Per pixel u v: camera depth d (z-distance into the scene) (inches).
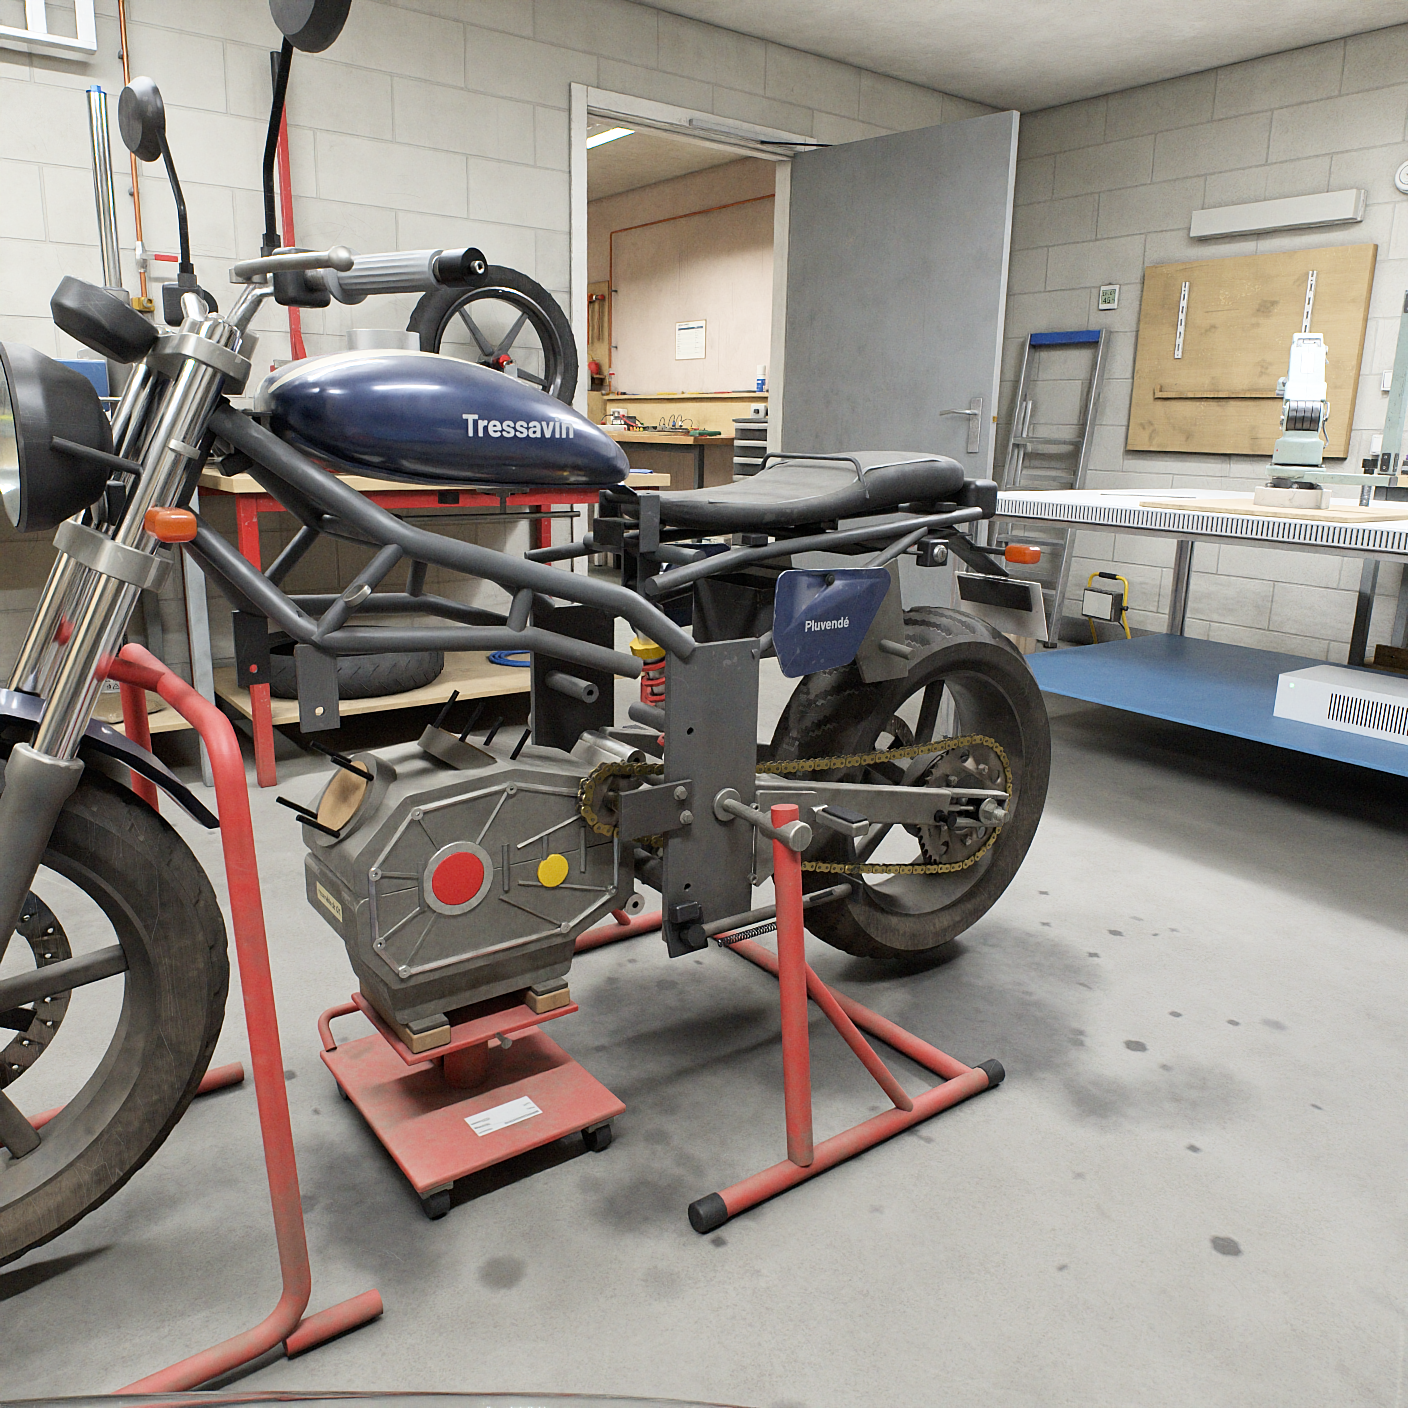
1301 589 171.72
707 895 57.84
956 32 160.37
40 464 39.19
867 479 62.31
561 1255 50.57
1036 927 85.88
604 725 68.57
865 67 177.12
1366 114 155.53
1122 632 197.93
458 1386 43.38
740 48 163.43
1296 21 151.35
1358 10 146.51
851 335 170.13
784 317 181.07
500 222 147.06
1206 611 184.72
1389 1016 73.33
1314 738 106.93
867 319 167.60
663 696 61.39
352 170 134.52
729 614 63.46
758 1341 45.97
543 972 57.77
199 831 101.66
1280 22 151.96
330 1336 45.03
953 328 157.52
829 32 161.87
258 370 132.85
